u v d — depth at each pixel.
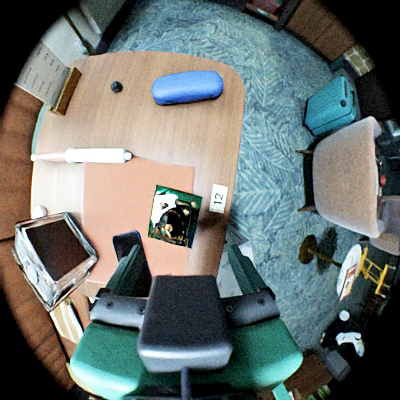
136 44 0.878
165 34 0.897
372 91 0.859
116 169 0.264
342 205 0.589
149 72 0.255
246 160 1.045
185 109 0.271
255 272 0.110
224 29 0.943
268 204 1.086
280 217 1.106
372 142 0.345
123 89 0.252
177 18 0.888
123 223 0.273
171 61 0.258
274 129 1.053
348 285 0.636
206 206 0.288
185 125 0.273
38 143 0.229
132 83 0.253
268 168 1.067
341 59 0.833
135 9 0.817
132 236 0.267
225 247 0.398
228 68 0.272
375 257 1.501
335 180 0.627
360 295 1.512
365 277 1.364
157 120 0.267
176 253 0.287
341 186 0.581
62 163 0.246
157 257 0.284
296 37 0.998
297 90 1.055
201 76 0.231
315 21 0.629
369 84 0.875
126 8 0.739
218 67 0.270
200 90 0.236
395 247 0.594
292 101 1.056
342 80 0.557
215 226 0.292
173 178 0.277
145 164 0.270
